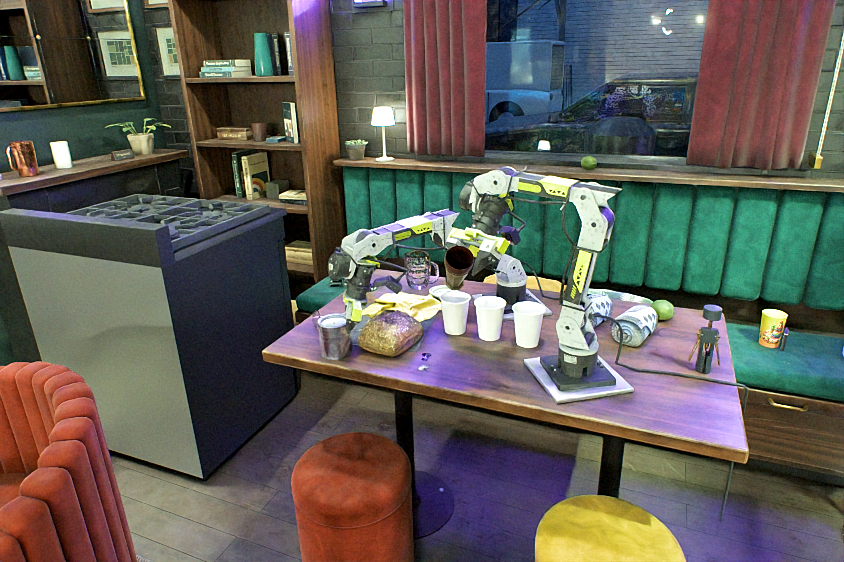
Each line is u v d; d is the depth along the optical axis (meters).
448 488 2.090
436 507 2.000
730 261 2.365
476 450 2.297
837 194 2.143
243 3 2.942
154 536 1.917
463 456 2.265
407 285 1.998
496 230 1.353
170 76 3.282
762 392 1.978
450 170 2.657
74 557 1.208
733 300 2.482
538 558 1.293
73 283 2.031
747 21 2.062
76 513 1.205
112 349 2.074
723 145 2.230
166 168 3.136
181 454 2.131
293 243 3.179
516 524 1.928
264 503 2.049
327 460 1.583
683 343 1.550
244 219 2.198
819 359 2.011
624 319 1.527
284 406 2.625
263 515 1.994
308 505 1.450
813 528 1.881
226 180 3.234
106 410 2.220
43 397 1.430
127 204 2.442
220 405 2.173
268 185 3.076
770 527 1.890
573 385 1.323
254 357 2.336
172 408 2.057
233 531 1.929
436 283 2.009
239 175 3.097
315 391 2.739
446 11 2.478
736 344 2.128
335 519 1.425
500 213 1.354
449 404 2.608
